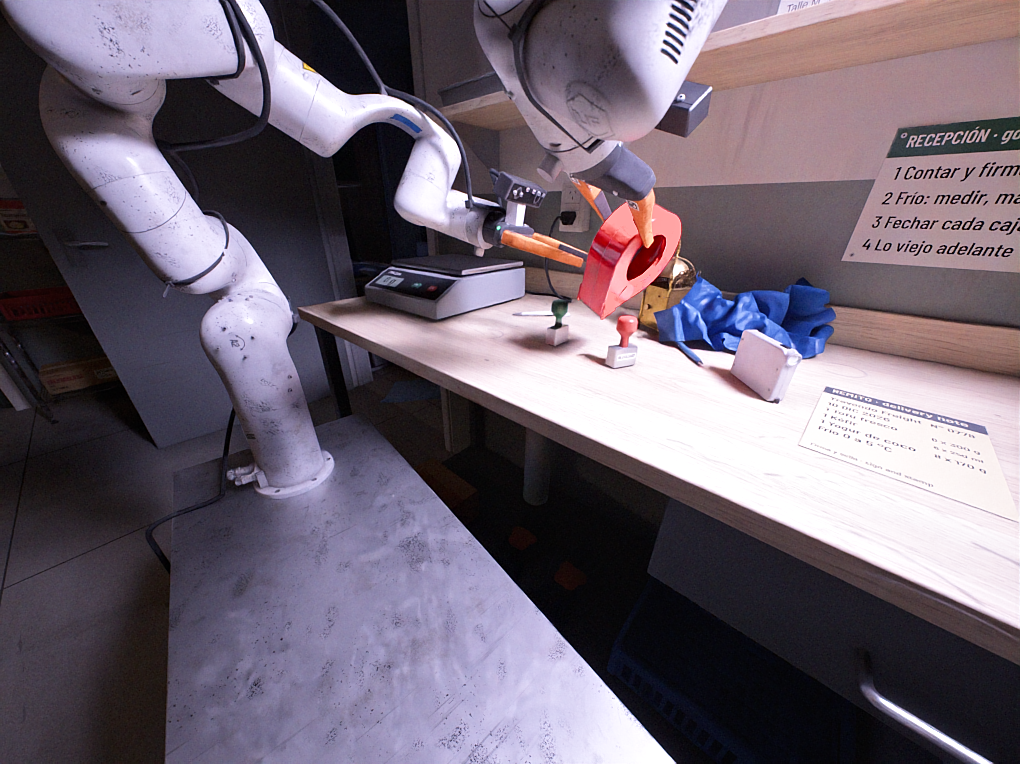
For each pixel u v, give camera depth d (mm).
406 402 2325
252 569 456
